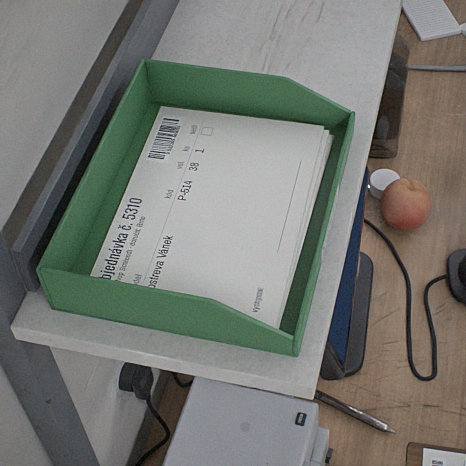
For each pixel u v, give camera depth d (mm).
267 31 836
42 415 752
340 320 1075
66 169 667
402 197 1318
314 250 656
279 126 740
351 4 856
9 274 618
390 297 1293
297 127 738
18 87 661
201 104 762
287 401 1036
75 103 770
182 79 744
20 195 694
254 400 1040
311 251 656
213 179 704
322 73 792
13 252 613
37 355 689
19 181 688
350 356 1209
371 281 1290
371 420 1152
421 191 1334
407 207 1318
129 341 617
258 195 690
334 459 1133
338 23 838
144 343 616
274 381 592
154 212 685
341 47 815
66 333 625
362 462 1129
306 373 593
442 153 1477
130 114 726
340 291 1088
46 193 646
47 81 708
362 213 1222
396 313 1274
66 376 855
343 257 659
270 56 812
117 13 833
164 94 764
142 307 602
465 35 1672
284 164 711
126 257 657
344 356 1073
